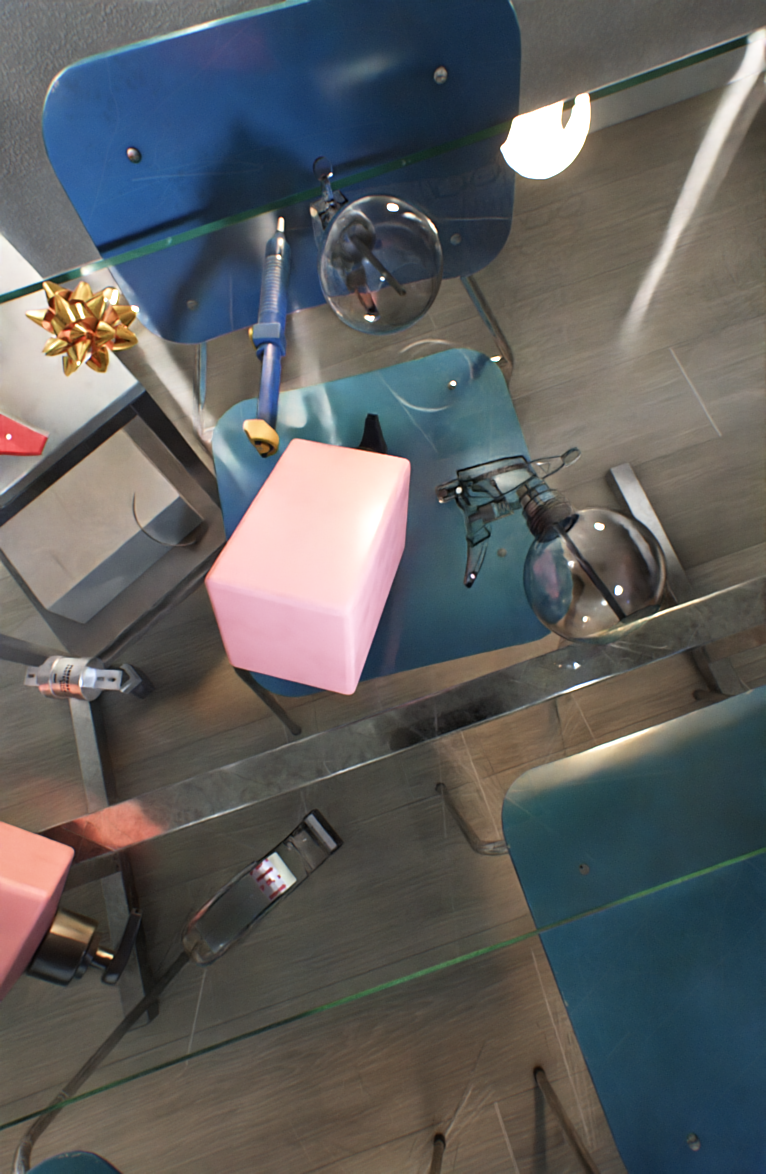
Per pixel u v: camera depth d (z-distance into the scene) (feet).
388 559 1.167
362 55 1.616
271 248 1.560
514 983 3.218
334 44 1.590
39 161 3.741
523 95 4.368
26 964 1.061
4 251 2.230
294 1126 3.123
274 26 1.543
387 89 1.684
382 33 1.583
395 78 1.664
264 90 1.644
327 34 1.572
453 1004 3.214
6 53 3.238
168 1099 3.204
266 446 1.416
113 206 1.759
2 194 3.844
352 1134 3.093
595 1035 1.878
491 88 1.694
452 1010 3.207
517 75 1.669
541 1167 2.994
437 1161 2.887
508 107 1.731
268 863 1.060
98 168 1.678
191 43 1.536
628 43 4.283
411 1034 3.192
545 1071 3.099
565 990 1.916
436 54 1.628
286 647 1.041
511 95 1.708
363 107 1.712
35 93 3.429
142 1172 3.126
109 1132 3.186
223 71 1.594
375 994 3.257
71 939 1.092
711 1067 1.848
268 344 1.477
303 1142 3.102
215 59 1.571
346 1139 3.090
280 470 1.146
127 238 1.836
